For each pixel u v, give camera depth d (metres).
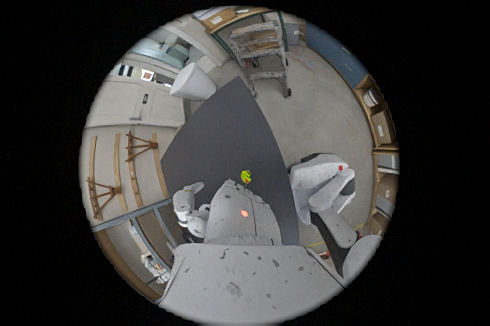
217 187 0.321
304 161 0.687
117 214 0.258
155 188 0.801
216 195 0.082
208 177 0.335
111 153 0.315
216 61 0.901
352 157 0.502
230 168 0.283
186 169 0.402
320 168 0.477
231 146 0.270
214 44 0.525
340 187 0.309
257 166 0.244
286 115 0.829
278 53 0.294
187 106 1.433
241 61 0.459
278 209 0.232
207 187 0.347
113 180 0.319
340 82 0.320
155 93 0.780
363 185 0.404
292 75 0.648
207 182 0.342
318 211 0.317
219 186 0.316
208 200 0.359
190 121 0.347
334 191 0.316
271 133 0.213
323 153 0.659
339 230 0.142
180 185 0.463
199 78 0.759
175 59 1.125
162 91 0.903
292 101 0.757
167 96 1.014
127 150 0.531
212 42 0.474
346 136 0.513
